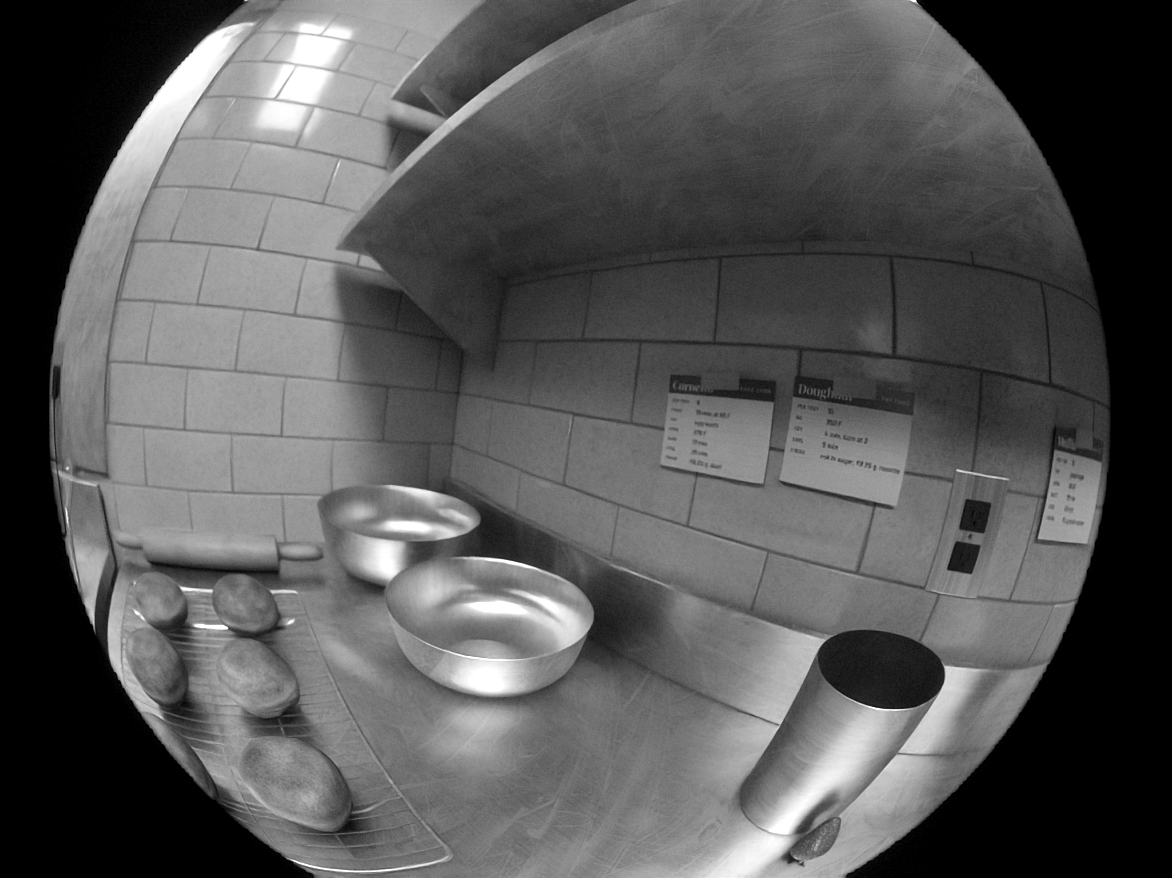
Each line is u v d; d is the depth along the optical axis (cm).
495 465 71.0
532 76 18.7
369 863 8.4
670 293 48.0
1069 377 12.6
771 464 38.4
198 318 42.3
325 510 54.7
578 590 45.1
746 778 22.0
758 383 39.0
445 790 20.0
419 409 76.1
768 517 38.1
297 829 8.0
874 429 30.2
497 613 48.4
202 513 45.2
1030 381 17.8
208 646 23.2
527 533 59.7
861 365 32.0
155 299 34.3
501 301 72.0
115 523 28.1
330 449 63.9
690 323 46.0
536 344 65.3
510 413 68.7
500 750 26.6
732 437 40.7
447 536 67.8
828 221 29.9
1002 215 13.7
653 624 43.3
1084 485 9.1
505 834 16.3
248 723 17.0
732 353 42.1
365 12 42.7
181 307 39.1
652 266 50.0
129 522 31.4
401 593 40.5
